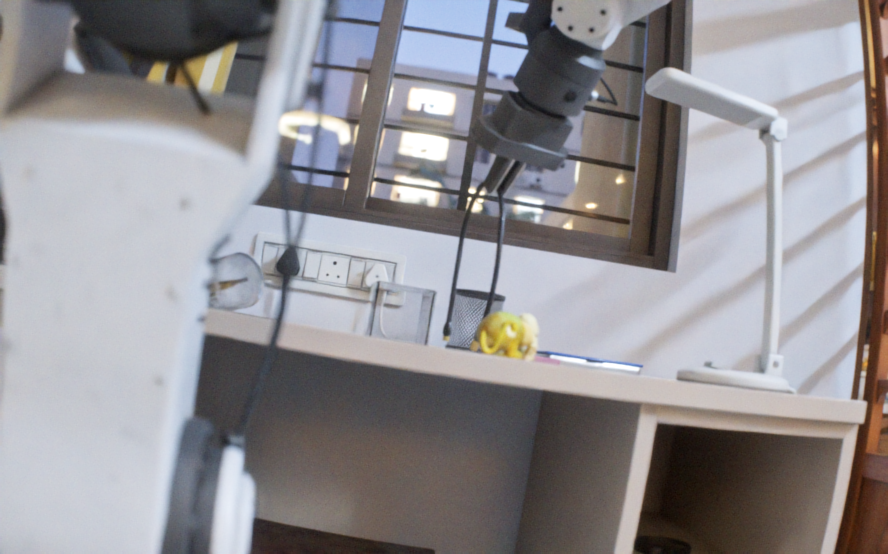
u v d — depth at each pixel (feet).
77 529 1.070
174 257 1.110
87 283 1.082
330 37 1.282
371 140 4.422
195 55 1.188
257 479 3.970
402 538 3.954
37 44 1.100
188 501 1.156
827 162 4.342
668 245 4.381
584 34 2.367
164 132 1.135
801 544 2.336
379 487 3.990
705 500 3.349
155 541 1.105
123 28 1.038
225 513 1.210
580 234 4.488
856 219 4.299
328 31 1.276
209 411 4.011
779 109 4.376
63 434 1.090
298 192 4.365
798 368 4.156
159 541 1.110
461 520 3.980
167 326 1.117
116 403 1.109
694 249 4.230
